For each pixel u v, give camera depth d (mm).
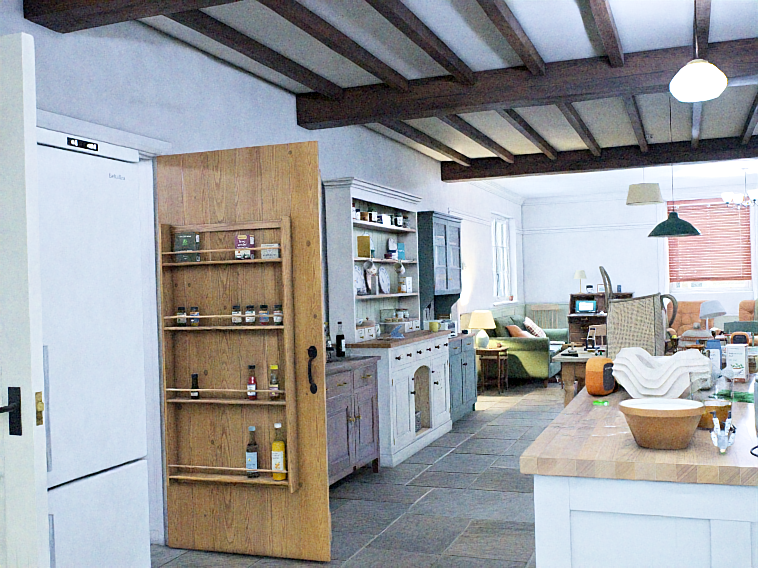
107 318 2781
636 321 3065
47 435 2427
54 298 2549
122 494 2828
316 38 4168
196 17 3892
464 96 5249
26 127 2144
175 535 4129
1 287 2171
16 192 2149
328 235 6008
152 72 4142
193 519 4093
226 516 4031
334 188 5986
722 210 12565
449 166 8990
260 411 3963
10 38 2150
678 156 8140
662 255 12601
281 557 3961
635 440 1961
